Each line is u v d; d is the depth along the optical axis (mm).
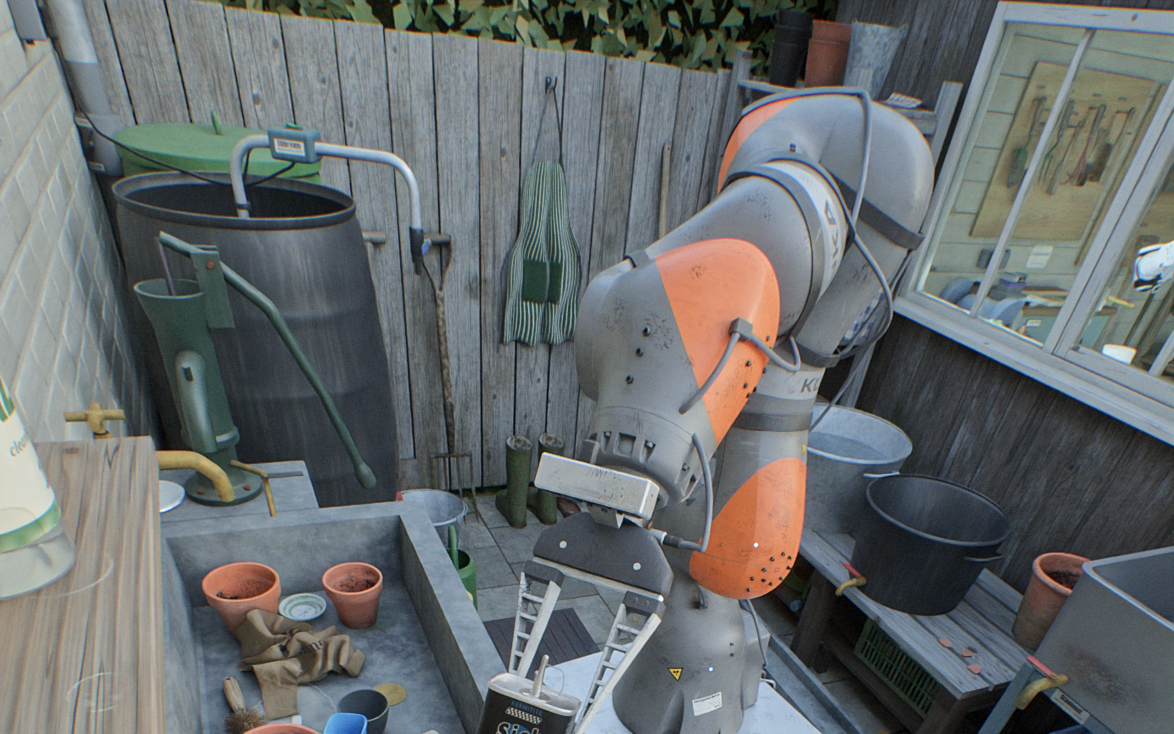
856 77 2208
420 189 2614
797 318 706
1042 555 2213
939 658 2178
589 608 2937
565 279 2946
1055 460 2341
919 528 2524
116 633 431
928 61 2453
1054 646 1807
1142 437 2097
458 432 3260
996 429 2508
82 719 381
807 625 2663
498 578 3019
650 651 1202
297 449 1787
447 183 2632
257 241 1518
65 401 1260
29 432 1018
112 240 2358
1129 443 2135
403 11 2469
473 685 1265
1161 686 1597
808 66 2449
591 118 2671
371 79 2368
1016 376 2400
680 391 566
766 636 1272
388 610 1647
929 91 2472
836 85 2466
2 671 399
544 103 2587
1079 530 2316
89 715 383
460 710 1394
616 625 597
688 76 2700
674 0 2823
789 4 2953
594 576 612
